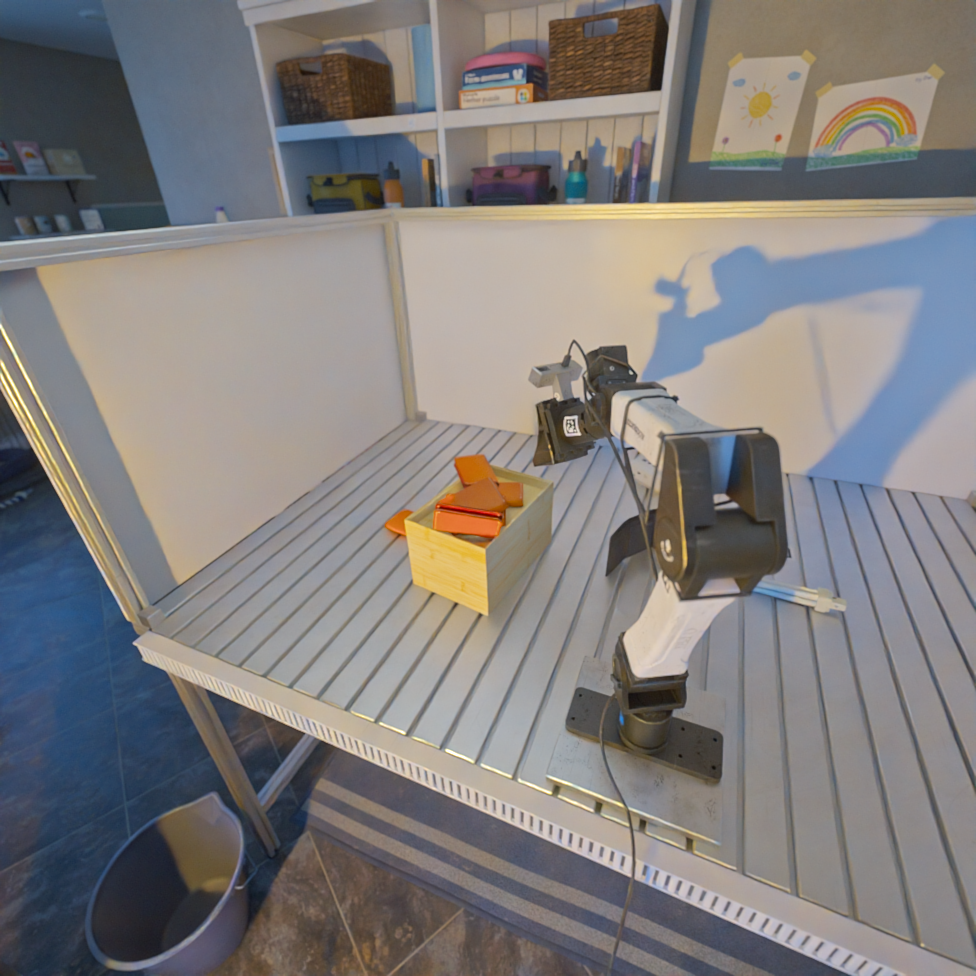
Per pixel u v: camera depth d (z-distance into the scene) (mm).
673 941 1195
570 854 1357
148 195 4121
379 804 1482
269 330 1088
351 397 1385
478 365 1505
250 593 970
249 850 1392
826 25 1312
